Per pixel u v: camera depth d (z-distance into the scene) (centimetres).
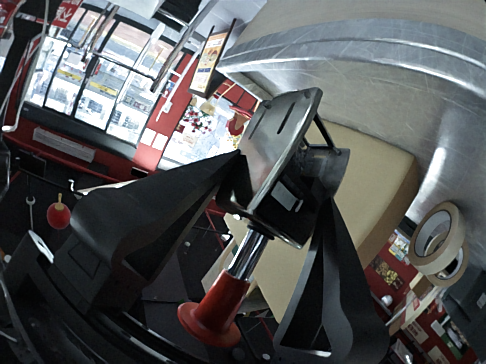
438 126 8.5
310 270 7.5
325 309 5.1
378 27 6.9
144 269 7.2
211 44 163.9
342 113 22.5
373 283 502.8
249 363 173.7
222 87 362.1
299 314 6.8
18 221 132.5
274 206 7.8
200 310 8.0
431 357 160.9
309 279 7.4
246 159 9.0
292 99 8.9
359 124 21.5
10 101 158.7
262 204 7.4
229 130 242.3
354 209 21.1
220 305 7.8
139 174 376.3
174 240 7.7
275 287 26.5
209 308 7.8
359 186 21.5
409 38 5.2
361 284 5.2
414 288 95.2
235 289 8.1
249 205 7.2
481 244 9.3
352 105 18.3
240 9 113.8
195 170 7.3
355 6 9.0
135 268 7.2
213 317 7.6
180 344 118.4
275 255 29.2
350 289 5.0
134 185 5.8
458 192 11.1
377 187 19.3
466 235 13.8
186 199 6.4
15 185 159.5
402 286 408.7
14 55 10.1
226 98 383.7
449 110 6.2
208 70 163.6
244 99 394.2
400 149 17.5
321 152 12.3
